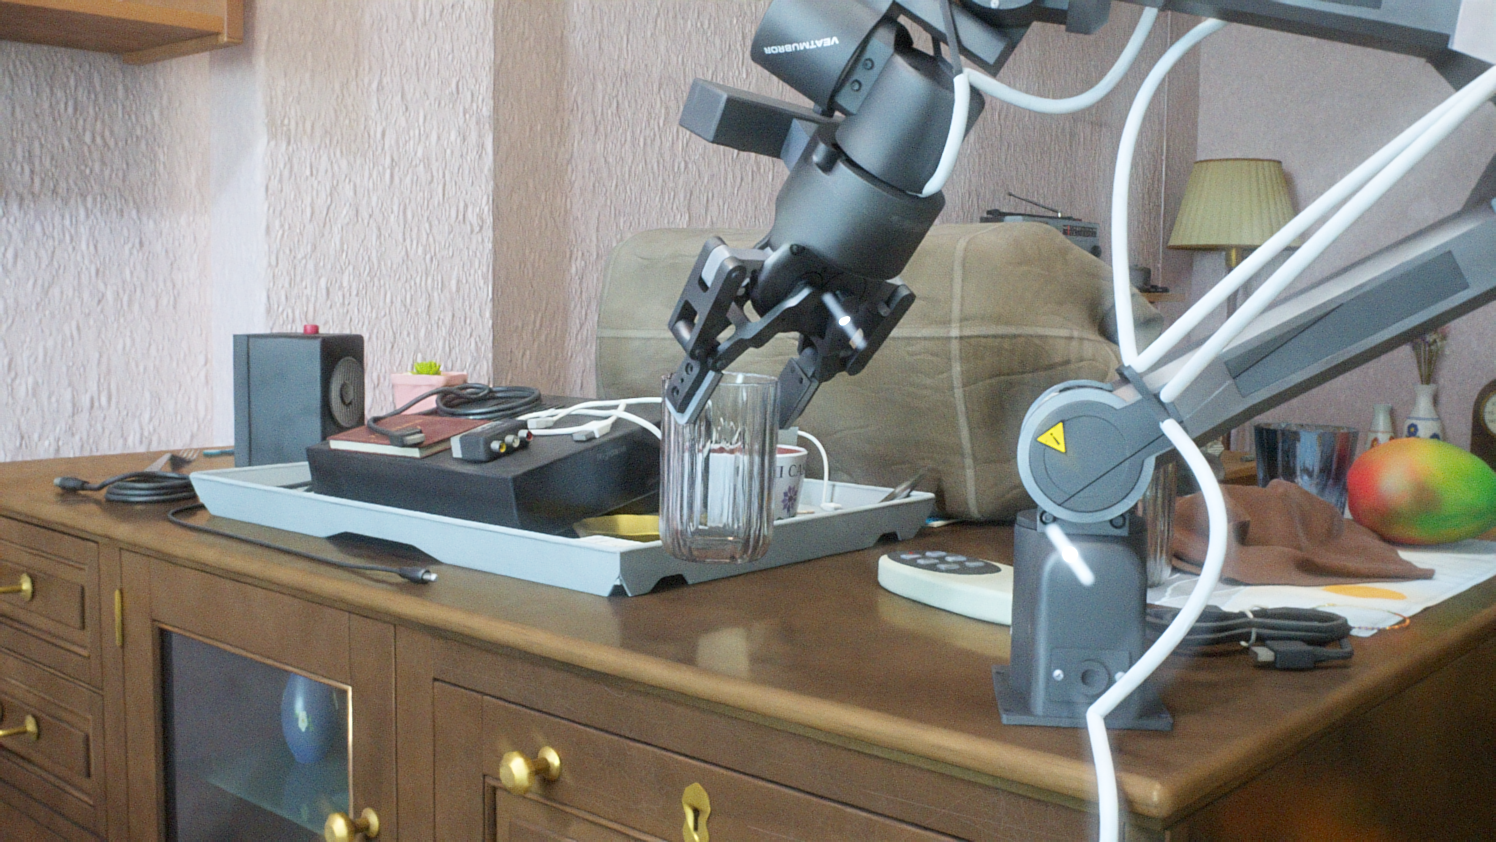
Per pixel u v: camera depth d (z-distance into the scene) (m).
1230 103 3.949
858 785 0.723
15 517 1.367
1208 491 0.627
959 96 0.691
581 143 2.369
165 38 1.677
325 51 1.878
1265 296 0.587
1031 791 0.650
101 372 1.812
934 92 0.690
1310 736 0.731
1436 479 1.146
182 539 1.138
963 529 1.247
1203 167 3.707
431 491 1.082
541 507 1.043
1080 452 0.680
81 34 1.652
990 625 0.885
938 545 1.166
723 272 0.719
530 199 2.300
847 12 0.699
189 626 1.165
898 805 0.707
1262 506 1.114
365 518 1.105
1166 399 0.668
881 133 0.704
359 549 1.106
